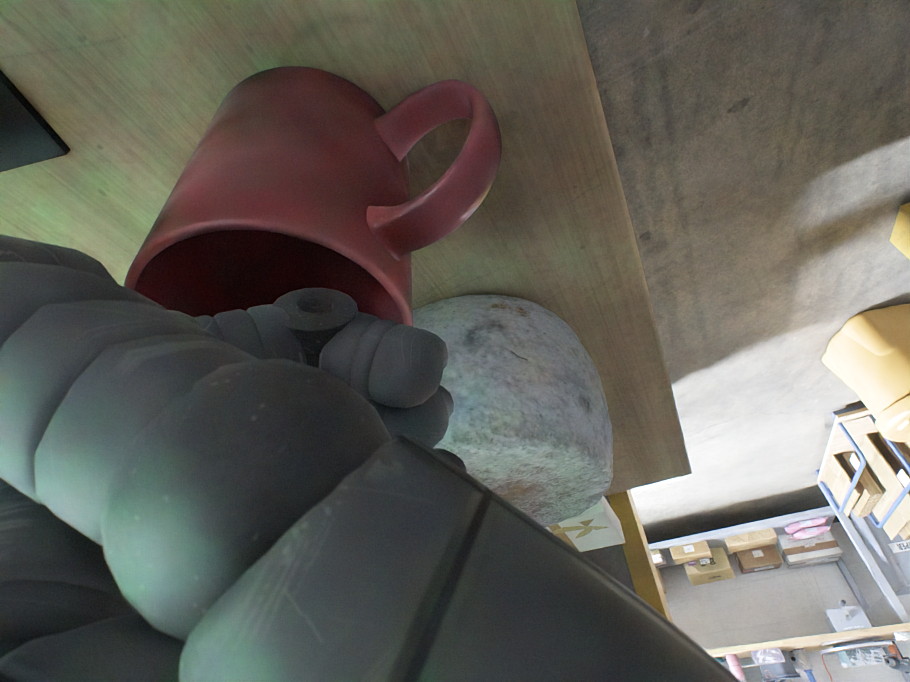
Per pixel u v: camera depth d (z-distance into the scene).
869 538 2.858
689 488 2.983
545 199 0.223
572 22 0.167
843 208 1.372
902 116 1.167
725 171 1.250
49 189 0.201
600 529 0.420
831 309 1.722
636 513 1.327
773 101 1.115
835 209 1.373
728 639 3.343
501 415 0.209
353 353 0.076
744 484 3.003
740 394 2.139
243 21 0.160
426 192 0.125
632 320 0.294
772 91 1.096
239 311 0.076
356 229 0.125
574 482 0.241
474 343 0.229
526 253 0.247
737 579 3.507
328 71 0.174
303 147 0.135
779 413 2.307
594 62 1.021
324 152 0.138
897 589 2.656
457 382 0.218
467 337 0.233
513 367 0.220
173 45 0.164
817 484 3.103
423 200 0.125
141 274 0.124
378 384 0.075
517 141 0.200
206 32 0.162
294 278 0.209
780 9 0.969
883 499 2.496
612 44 0.996
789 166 1.252
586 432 0.221
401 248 0.135
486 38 0.169
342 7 0.159
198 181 0.125
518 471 0.228
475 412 0.210
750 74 1.064
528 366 0.222
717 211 1.348
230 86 0.175
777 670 2.774
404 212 0.127
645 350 0.319
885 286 1.647
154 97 0.176
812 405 2.269
